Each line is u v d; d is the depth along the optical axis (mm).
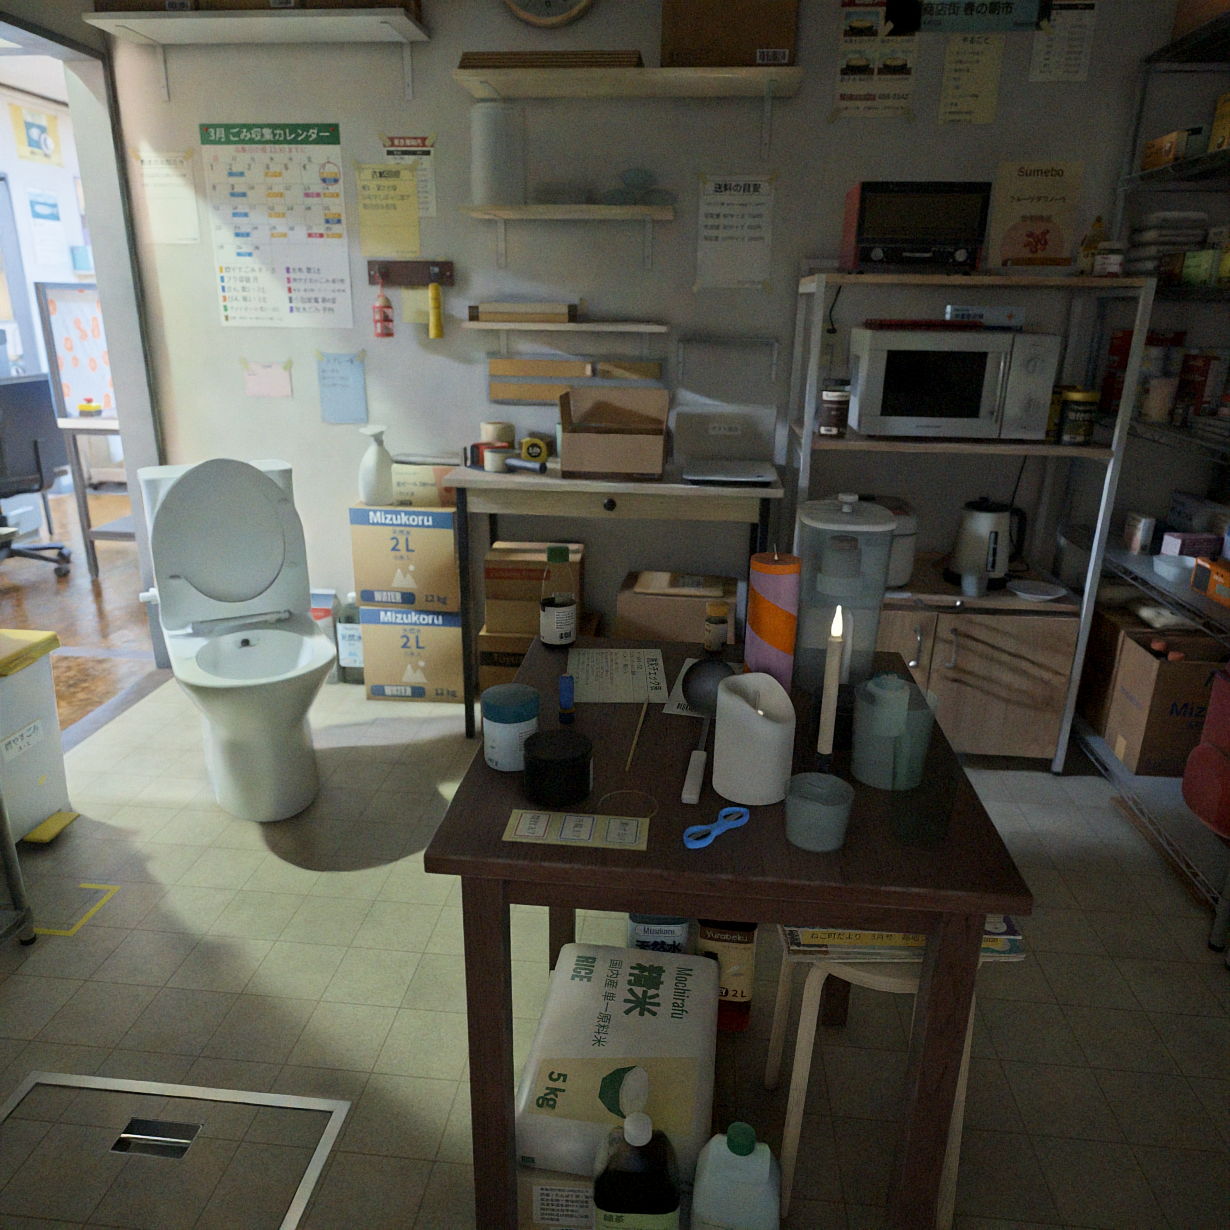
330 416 2921
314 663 2213
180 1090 1512
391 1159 1399
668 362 2767
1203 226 2511
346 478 2983
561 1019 1400
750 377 2757
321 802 2381
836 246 2619
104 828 2251
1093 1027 1676
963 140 2504
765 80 2331
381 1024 1658
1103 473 2743
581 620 2729
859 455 2797
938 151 2518
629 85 2408
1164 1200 1353
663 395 2585
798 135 2540
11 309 7576
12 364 6100
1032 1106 1509
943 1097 1006
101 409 4072
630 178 2616
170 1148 1456
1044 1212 1333
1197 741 2282
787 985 1453
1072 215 2431
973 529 2522
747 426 2632
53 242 5736
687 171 2596
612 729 1216
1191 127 2320
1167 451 2705
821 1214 1325
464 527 2526
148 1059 1575
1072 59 2418
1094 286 2266
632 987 1468
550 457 2800
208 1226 1294
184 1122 1456
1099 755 2433
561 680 1212
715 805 1037
